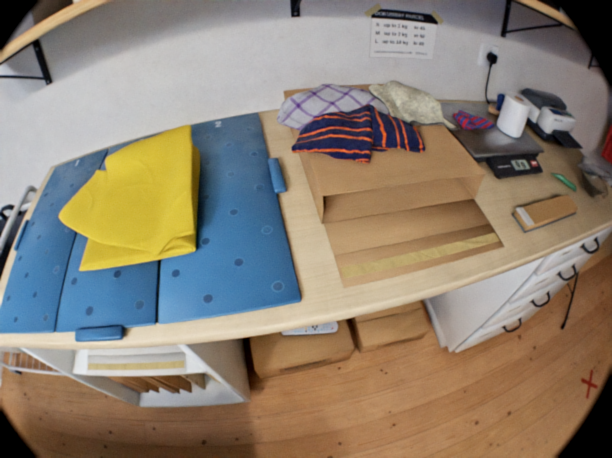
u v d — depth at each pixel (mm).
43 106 592
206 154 664
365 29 658
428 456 890
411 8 613
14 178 716
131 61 601
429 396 1064
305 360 1069
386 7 610
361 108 570
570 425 781
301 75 741
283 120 641
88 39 513
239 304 428
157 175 592
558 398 902
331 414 1059
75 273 466
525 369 1052
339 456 939
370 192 575
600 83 782
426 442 933
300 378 1166
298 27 635
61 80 563
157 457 915
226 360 804
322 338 1120
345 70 747
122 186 585
